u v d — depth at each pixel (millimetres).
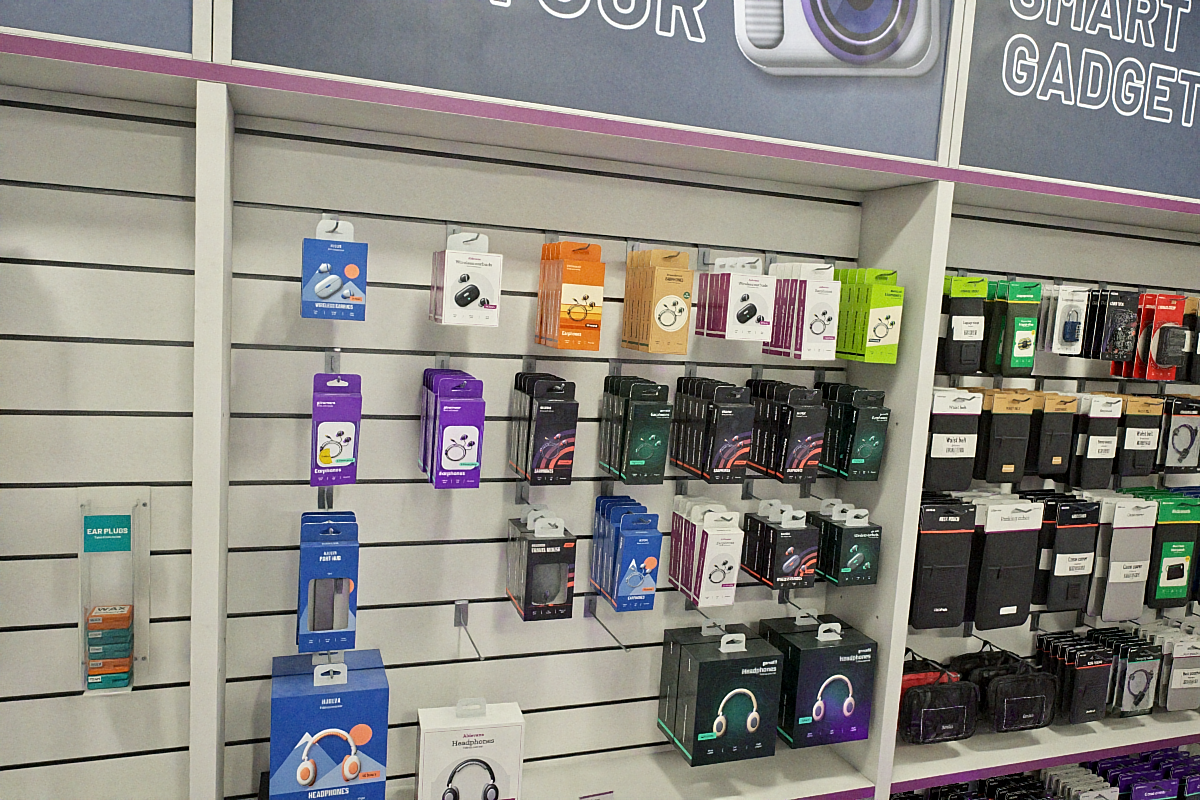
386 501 1542
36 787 1406
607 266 1628
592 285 1417
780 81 1466
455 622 1612
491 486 1604
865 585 1767
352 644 1374
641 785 1671
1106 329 1846
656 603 1754
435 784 1451
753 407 1544
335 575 1341
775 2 1445
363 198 1464
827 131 1509
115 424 1379
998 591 1820
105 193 1345
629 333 1558
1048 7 1638
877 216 1756
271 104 1295
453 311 1351
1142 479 2186
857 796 1712
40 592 1372
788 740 1670
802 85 1481
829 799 1689
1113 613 1940
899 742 1906
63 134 1306
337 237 1364
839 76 1504
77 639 1399
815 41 1479
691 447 1625
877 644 1728
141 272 1365
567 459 1457
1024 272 1972
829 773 1758
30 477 1348
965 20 1569
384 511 1543
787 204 1742
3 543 1347
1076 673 1945
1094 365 2081
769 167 1574
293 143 1417
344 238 1289
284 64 1203
